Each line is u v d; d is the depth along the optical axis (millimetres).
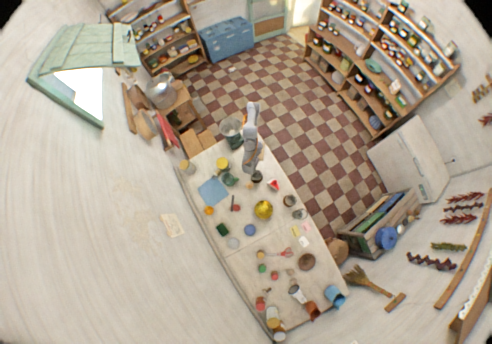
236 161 1390
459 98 627
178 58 2470
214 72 2611
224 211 1332
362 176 2082
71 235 273
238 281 1228
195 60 2498
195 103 2037
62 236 244
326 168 2154
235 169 1380
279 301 1167
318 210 2075
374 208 1807
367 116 2098
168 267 616
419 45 681
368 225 1501
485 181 478
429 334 269
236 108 2426
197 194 1375
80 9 405
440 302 355
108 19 1004
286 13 2172
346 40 1626
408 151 1320
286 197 1303
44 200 223
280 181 1330
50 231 214
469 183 728
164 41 1916
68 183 324
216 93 2514
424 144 1242
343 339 699
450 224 706
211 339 523
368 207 1956
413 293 607
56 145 303
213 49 2284
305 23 2662
